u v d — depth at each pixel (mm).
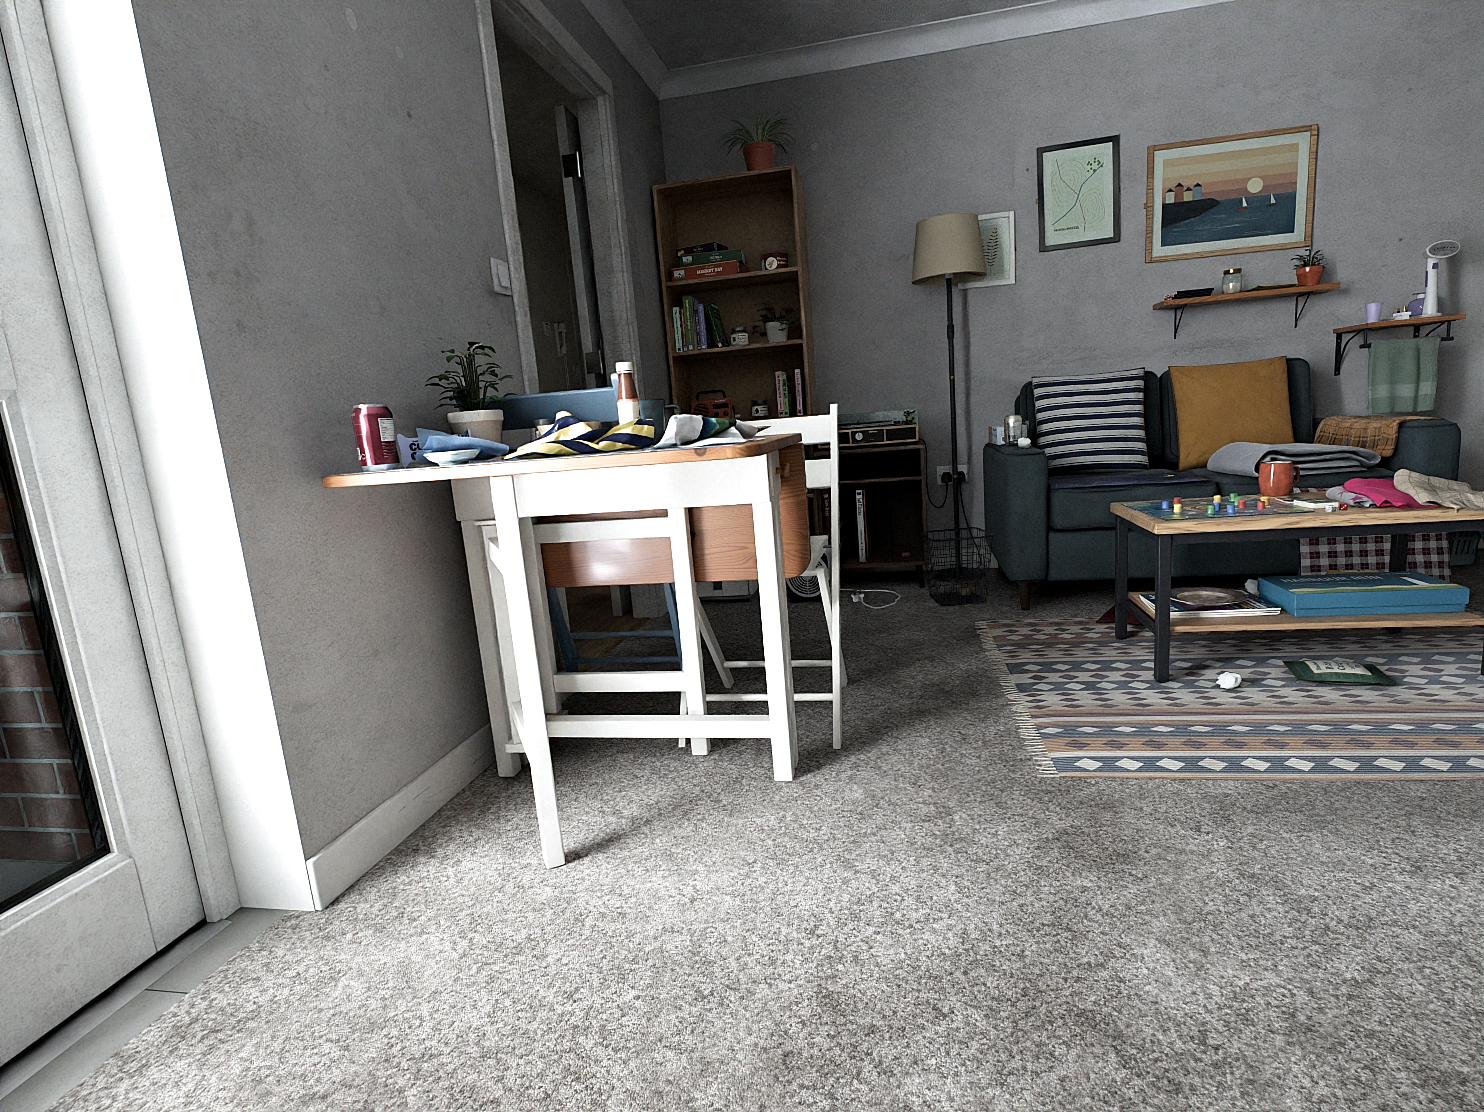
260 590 1256
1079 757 1661
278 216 1326
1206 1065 892
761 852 1406
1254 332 3249
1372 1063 877
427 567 1692
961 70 3273
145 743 1234
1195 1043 923
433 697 1694
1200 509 2099
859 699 2112
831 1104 881
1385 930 1082
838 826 1472
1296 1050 902
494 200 2045
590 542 1832
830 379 3624
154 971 1206
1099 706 1921
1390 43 2974
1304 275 3085
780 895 1274
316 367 1397
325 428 1412
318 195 1421
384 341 1585
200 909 1315
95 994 1143
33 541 1106
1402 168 3042
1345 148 3066
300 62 1391
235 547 1225
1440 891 1153
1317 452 2548
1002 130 3287
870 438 3227
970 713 1955
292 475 1332
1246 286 3223
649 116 3389
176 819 1280
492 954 1187
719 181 3285
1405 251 3093
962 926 1163
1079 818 1431
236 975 1188
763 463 1534
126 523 1197
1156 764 1603
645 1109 895
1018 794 1536
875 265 3489
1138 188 3231
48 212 1114
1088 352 3387
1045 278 3364
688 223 3589
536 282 4876
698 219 3577
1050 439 3129
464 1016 1063
